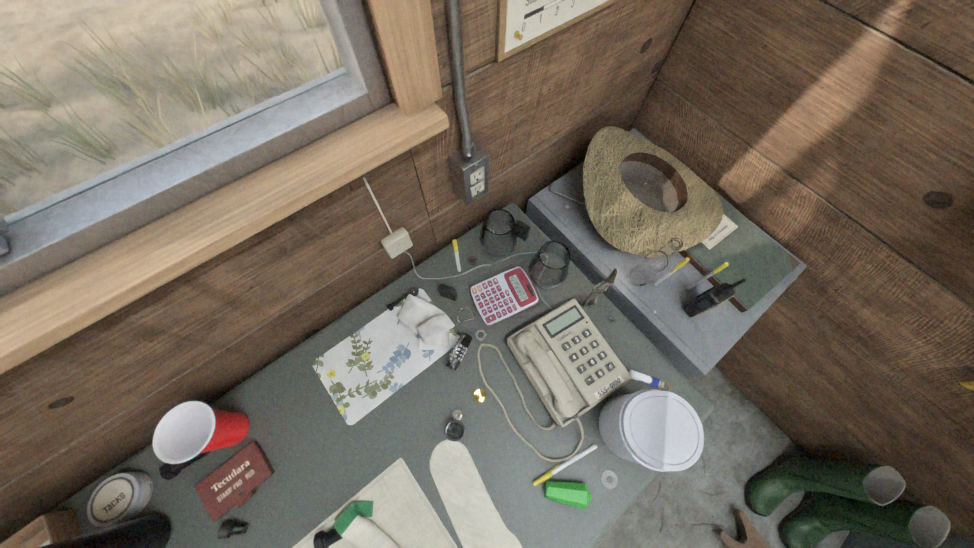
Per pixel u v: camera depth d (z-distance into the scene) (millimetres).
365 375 699
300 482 622
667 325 798
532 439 664
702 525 1249
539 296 778
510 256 803
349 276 699
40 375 422
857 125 675
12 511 571
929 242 692
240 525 583
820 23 634
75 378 458
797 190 828
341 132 454
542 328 708
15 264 337
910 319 797
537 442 662
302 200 420
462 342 705
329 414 669
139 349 491
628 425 557
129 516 579
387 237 674
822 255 869
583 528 610
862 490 1004
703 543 1228
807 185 804
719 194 996
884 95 623
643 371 724
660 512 1260
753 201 928
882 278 794
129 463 625
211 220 394
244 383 689
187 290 468
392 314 753
